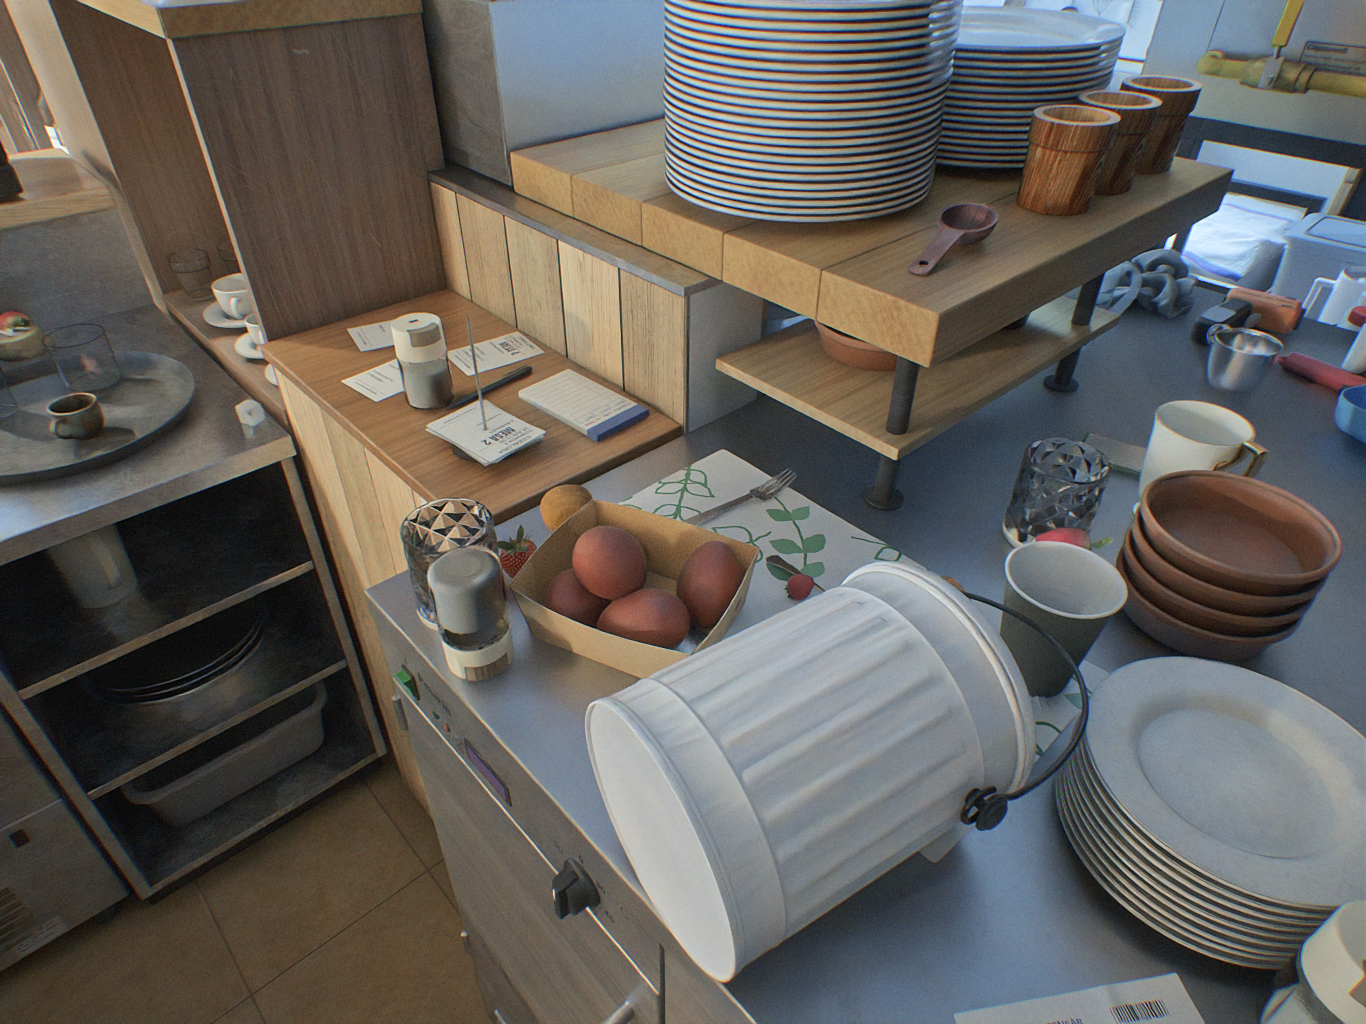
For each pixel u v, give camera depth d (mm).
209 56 1031
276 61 1079
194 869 1661
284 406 1319
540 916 843
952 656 536
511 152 1166
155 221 1577
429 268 1343
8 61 1877
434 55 1207
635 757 516
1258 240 2326
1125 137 986
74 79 1440
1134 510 929
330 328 1260
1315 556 738
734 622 798
